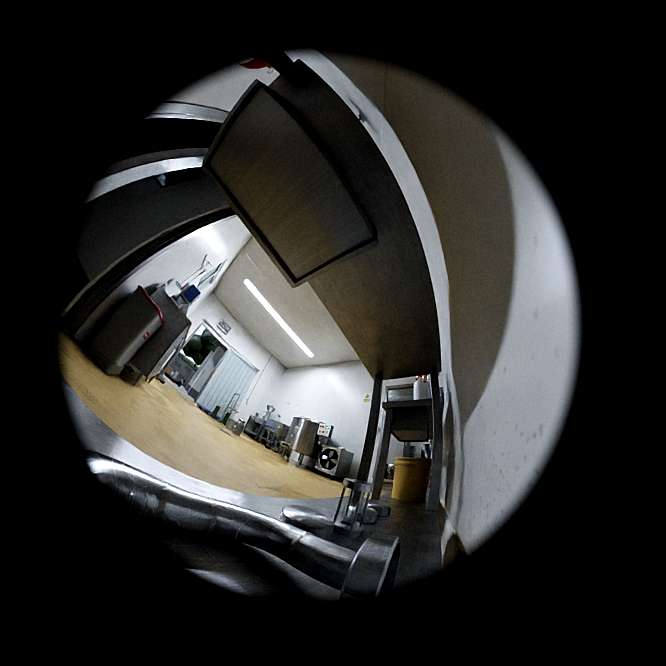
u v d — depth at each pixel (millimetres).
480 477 138
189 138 1073
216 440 1364
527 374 70
